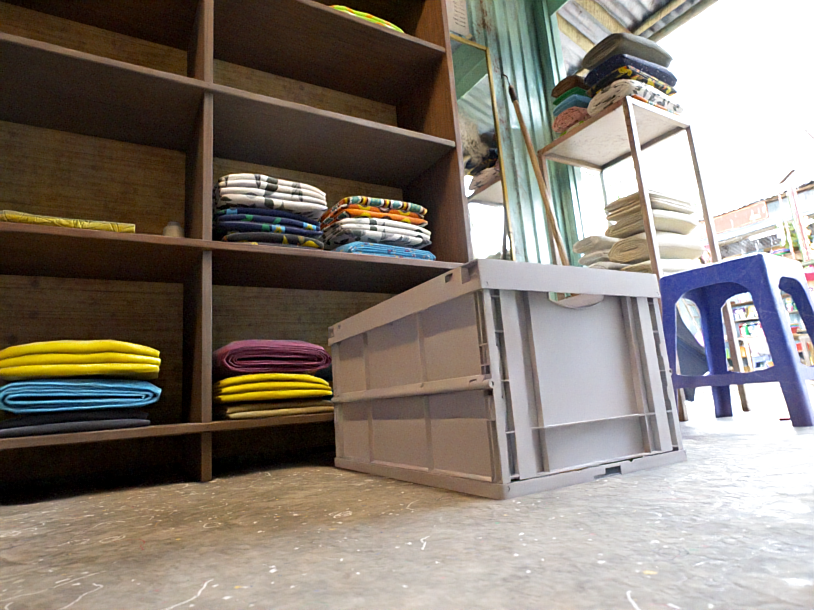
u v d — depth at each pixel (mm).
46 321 1219
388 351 957
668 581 334
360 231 1359
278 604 347
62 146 1315
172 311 1369
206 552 494
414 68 1702
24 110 1223
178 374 1344
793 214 6668
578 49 3096
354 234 1358
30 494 1037
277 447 1435
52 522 712
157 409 1301
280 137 1435
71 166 1316
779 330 1258
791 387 1220
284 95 1684
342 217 1389
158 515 704
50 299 1233
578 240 2246
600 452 753
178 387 1337
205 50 1229
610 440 768
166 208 1416
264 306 1501
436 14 1690
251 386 1142
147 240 1058
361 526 554
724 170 5212
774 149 4797
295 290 1562
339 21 1467
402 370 907
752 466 727
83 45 1394
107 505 823
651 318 876
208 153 1179
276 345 1200
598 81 1986
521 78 2372
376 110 1869
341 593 359
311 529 557
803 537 402
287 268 1327
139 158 1407
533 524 506
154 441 1283
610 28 2799
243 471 1166
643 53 1996
